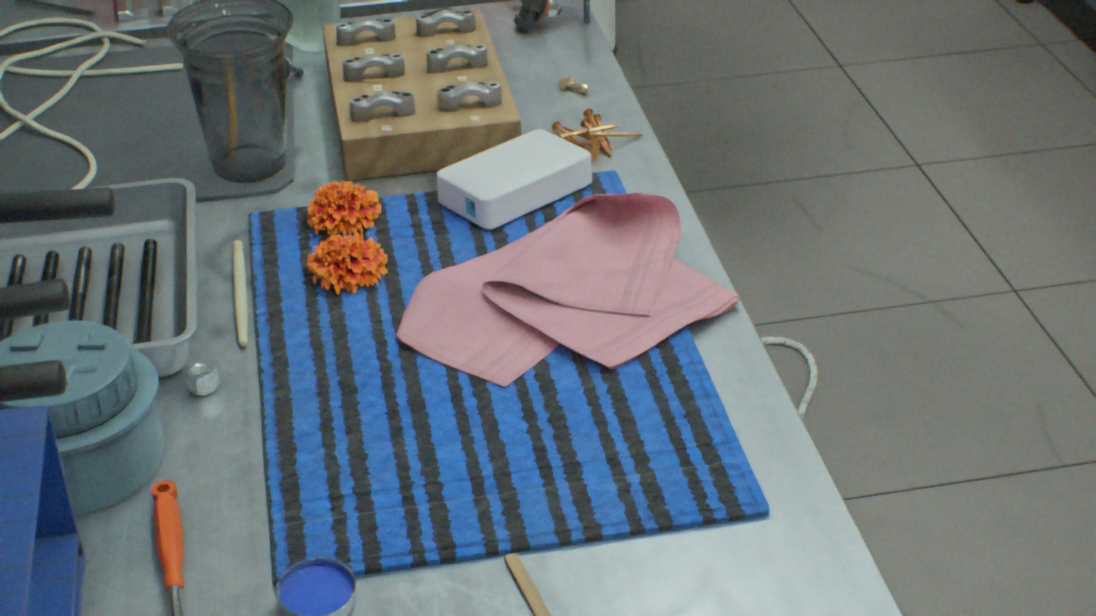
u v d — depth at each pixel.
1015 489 2.361
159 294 1.206
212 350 1.146
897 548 2.267
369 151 1.327
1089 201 3.025
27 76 1.522
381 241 1.252
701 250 1.232
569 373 1.102
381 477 1.018
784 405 1.071
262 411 1.079
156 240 1.271
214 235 1.276
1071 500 2.336
